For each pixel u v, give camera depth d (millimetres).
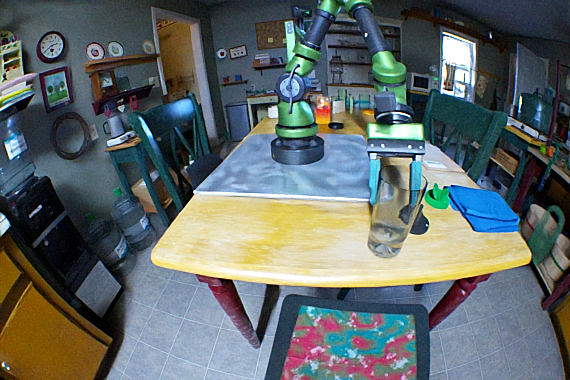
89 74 919
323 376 371
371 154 307
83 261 783
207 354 788
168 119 866
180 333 874
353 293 1023
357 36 2370
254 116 3410
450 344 639
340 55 2455
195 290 1110
